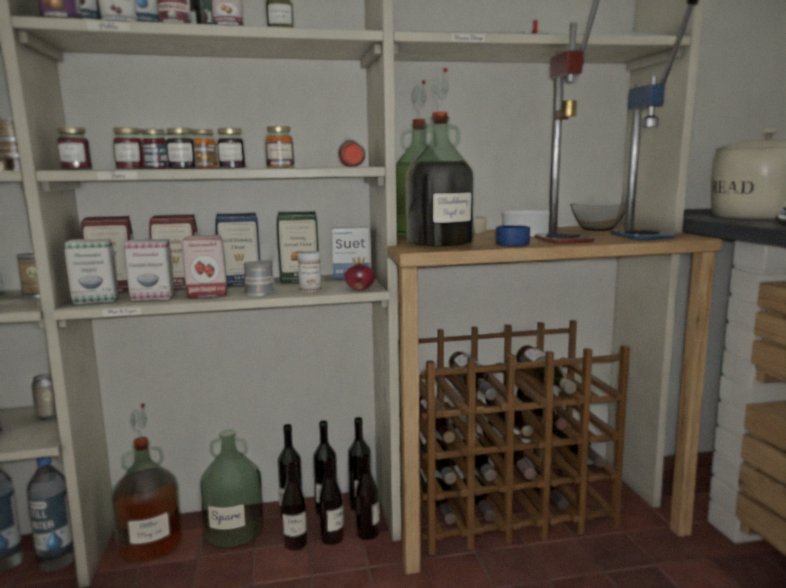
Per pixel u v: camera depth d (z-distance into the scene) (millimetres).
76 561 1604
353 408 1991
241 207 1792
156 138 1615
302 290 1623
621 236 1677
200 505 1954
